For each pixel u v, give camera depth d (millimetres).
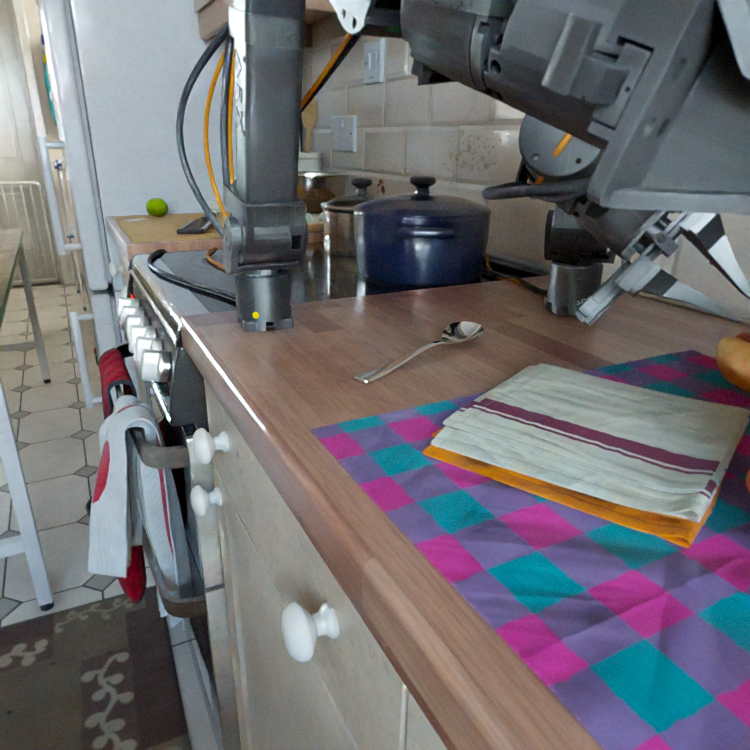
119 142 1558
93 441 2317
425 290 831
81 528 1801
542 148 430
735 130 166
